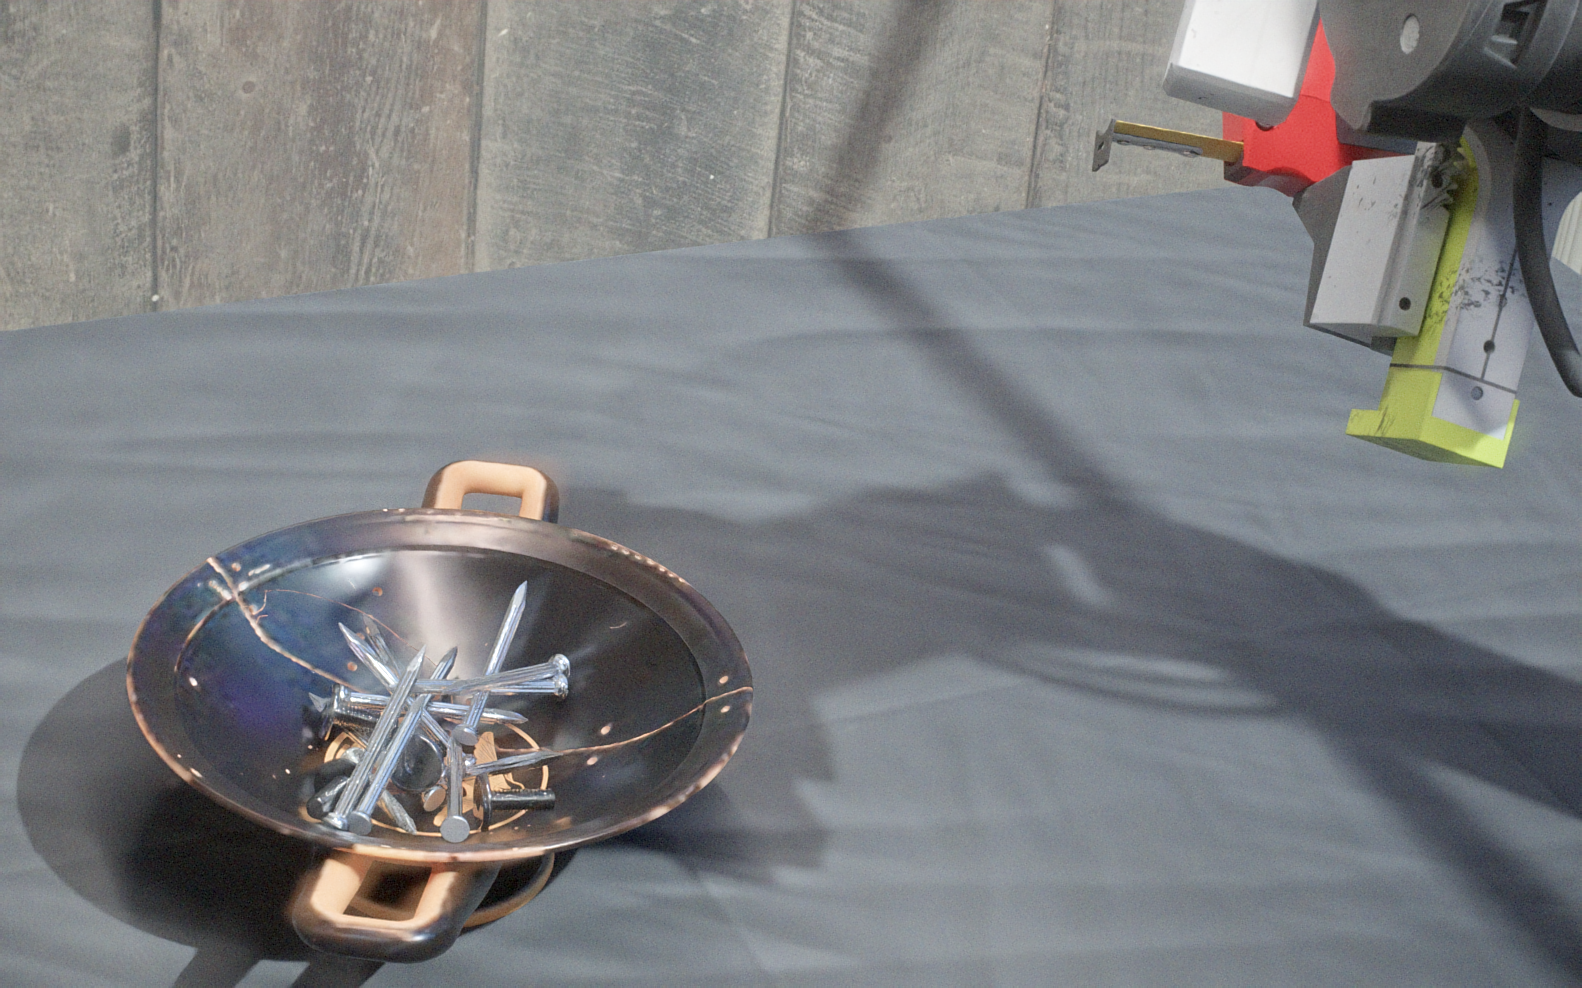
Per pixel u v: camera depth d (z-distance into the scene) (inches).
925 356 40.71
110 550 34.31
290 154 39.57
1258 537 37.06
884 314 41.77
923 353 40.79
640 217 42.55
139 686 27.71
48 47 37.24
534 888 29.11
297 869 29.30
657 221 42.71
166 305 39.88
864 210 44.23
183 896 28.73
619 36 40.89
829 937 29.13
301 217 40.13
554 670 29.91
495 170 41.10
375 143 40.06
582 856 29.95
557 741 29.60
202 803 30.12
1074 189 45.78
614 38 40.87
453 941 25.15
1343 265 24.16
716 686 28.87
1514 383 23.14
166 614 28.93
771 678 33.21
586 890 29.45
